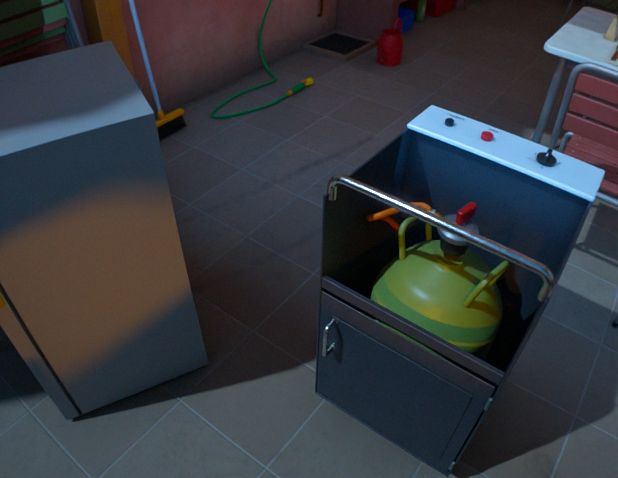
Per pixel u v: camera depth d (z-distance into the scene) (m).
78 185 0.917
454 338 0.973
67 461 1.246
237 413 1.383
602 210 2.119
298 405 1.407
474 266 1.011
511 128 2.636
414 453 1.215
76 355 1.187
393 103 2.795
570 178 0.930
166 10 2.346
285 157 2.349
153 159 0.968
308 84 2.909
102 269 1.070
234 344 1.559
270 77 3.022
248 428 1.350
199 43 2.628
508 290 1.171
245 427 1.352
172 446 1.300
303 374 1.485
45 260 0.979
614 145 1.322
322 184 2.195
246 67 3.028
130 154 0.935
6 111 0.924
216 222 1.992
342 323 1.060
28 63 1.111
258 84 2.944
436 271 0.991
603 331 1.612
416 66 3.218
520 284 1.138
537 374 1.488
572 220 0.964
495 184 1.035
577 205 0.940
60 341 1.133
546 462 1.274
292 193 2.142
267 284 1.751
